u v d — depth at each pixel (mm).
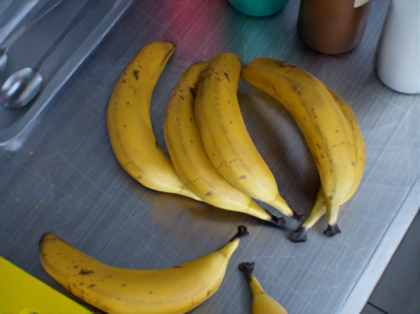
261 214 663
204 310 643
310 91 640
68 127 713
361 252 664
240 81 734
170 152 664
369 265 714
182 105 674
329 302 646
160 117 718
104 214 678
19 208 680
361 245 666
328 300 646
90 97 727
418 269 1601
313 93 639
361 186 689
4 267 645
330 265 659
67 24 758
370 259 684
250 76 693
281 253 663
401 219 732
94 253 663
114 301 615
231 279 654
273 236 670
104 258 661
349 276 655
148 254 663
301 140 708
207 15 765
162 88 731
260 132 711
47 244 644
